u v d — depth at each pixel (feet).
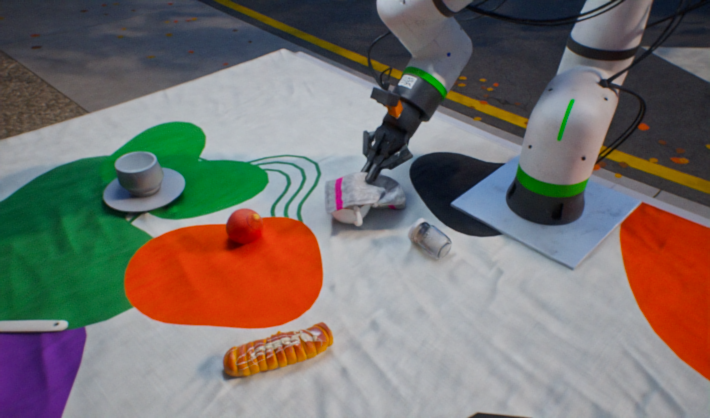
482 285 3.158
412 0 3.162
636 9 3.257
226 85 5.225
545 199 3.450
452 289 3.133
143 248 3.428
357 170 4.100
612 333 2.902
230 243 3.456
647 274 3.237
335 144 4.396
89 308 3.056
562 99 3.142
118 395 2.638
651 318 2.985
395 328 2.912
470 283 3.170
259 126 4.624
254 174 4.062
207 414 2.546
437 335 2.876
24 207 3.754
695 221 3.623
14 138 4.427
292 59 5.709
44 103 11.014
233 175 4.051
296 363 2.745
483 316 2.978
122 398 2.625
